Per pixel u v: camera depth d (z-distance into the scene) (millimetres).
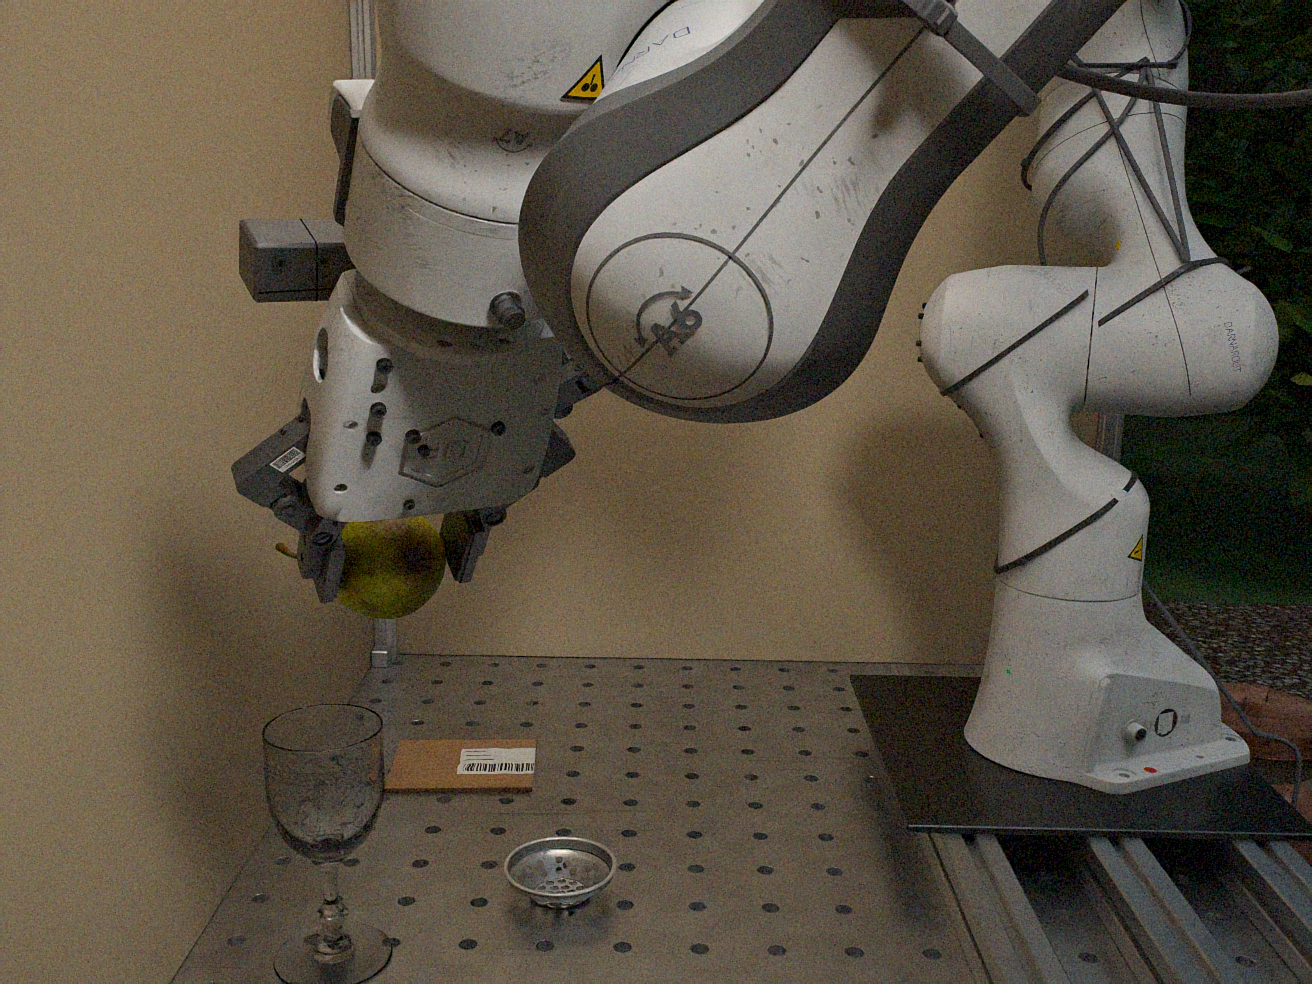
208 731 846
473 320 447
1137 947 812
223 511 867
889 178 298
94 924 680
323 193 1107
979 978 789
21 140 590
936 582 1327
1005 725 1001
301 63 1036
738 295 311
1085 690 961
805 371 330
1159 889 835
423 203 416
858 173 296
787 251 305
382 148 416
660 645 1347
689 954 825
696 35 342
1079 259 1248
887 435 1292
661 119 303
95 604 674
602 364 336
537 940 838
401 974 800
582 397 644
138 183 720
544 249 329
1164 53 963
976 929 798
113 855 702
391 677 1289
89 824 672
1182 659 1006
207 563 838
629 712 1210
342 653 1199
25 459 598
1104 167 942
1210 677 1018
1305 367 4183
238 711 905
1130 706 975
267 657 970
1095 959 831
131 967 729
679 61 321
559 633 1346
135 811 730
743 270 307
